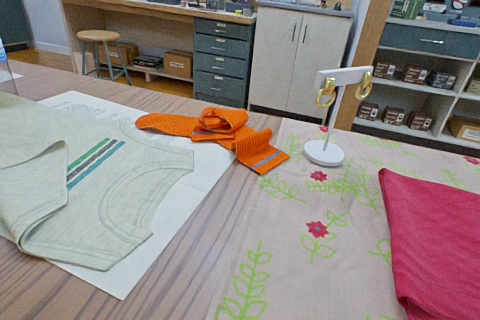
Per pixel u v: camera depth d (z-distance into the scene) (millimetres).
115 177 357
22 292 226
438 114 2095
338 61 1977
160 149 424
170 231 295
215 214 324
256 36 2056
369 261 288
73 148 402
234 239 296
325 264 279
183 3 2101
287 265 274
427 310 238
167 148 429
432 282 264
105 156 394
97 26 2783
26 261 250
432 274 272
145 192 340
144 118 499
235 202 345
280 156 438
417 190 387
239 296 242
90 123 470
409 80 2008
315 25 1911
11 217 273
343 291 256
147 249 273
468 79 1965
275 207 343
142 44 2867
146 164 388
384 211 358
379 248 305
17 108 486
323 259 284
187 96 2531
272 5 1918
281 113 2352
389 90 2422
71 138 424
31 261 250
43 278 238
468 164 487
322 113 2189
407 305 242
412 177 433
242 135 486
